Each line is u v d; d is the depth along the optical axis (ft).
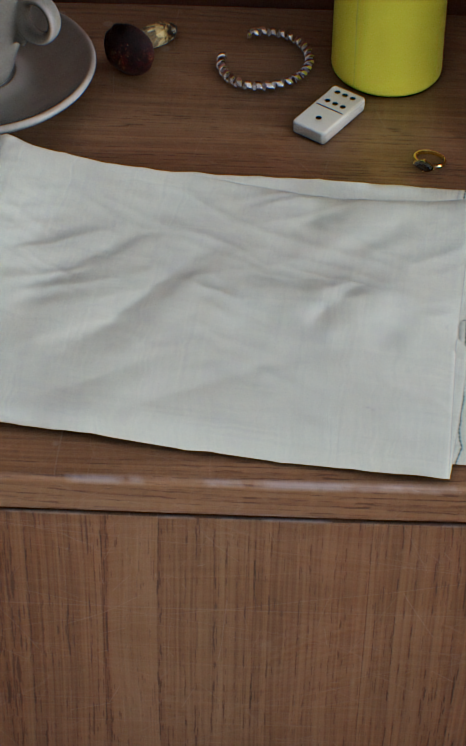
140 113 4.086
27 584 3.481
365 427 3.365
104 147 3.996
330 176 3.937
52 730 3.706
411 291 3.618
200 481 3.316
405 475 3.330
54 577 3.469
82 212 3.789
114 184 3.842
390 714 3.653
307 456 3.335
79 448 3.364
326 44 4.289
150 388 3.432
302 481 3.317
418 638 3.533
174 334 3.534
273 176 3.934
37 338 3.522
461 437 3.375
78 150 3.988
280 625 3.523
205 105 4.110
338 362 3.486
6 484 3.326
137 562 3.441
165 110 4.095
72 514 3.381
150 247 3.715
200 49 4.266
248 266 3.674
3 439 3.377
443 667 3.576
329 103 4.074
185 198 3.819
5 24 3.930
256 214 3.792
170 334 3.535
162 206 3.805
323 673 3.593
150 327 3.547
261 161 3.970
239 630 3.533
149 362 3.481
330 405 3.404
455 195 3.843
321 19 4.364
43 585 3.481
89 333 3.535
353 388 3.439
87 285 3.622
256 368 3.472
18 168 3.821
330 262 3.689
